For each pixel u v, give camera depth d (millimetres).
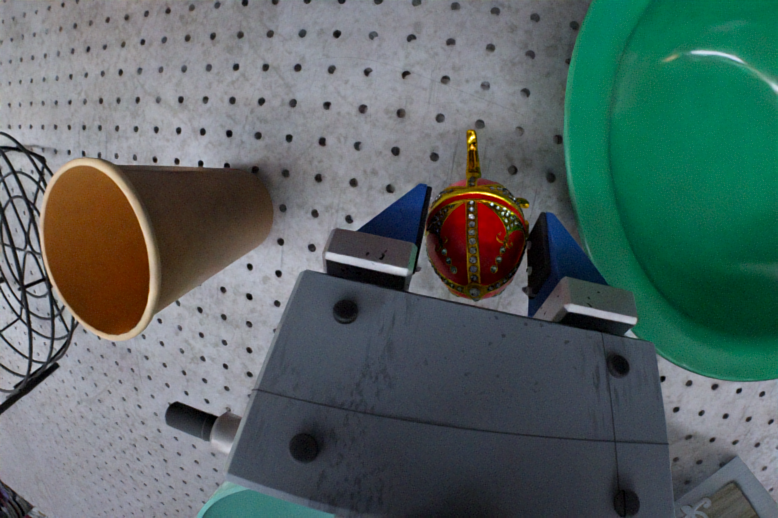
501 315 92
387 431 74
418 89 229
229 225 209
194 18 245
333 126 246
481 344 87
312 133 251
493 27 208
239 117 258
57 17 271
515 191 232
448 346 87
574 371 84
